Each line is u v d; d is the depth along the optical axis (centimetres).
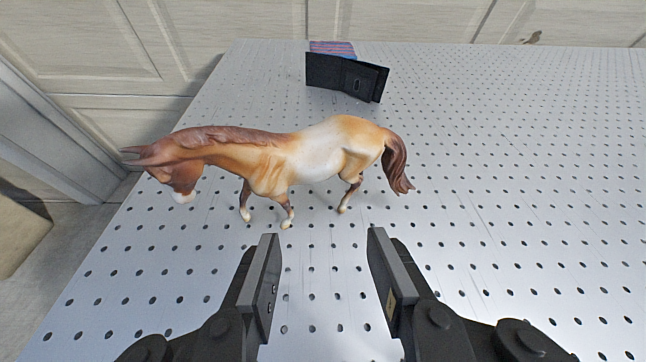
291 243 22.5
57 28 67.9
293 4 63.3
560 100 44.6
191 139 10.9
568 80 51.2
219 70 49.1
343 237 23.1
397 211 25.5
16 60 75.6
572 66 57.2
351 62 38.3
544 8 64.3
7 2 62.6
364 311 18.6
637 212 26.4
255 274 7.1
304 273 20.5
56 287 87.6
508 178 29.6
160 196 25.9
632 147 34.9
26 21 66.4
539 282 20.6
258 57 54.8
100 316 17.8
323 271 20.7
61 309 18.1
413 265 7.5
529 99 44.5
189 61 76.3
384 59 56.4
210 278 20.0
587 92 47.4
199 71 79.4
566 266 21.7
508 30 69.3
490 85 48.2
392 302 6.5
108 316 17.8
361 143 15.3
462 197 27.1
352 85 41.2
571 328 18.3
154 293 19.1
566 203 27.0
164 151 10.5
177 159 11.1
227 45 72.1
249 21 66.7
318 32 69.1
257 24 67.3
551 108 42.4
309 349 16.8
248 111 38.5
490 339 5.2
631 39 71.5
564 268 21.6
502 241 23.4
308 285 19.9
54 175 91.6
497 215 25.5
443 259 21.8
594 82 50.9
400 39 70.9
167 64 77.0
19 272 90.9
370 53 59.0
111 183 117.8
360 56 57.3
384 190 27.5
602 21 67.1
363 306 18.9
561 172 30.6
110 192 117.3
